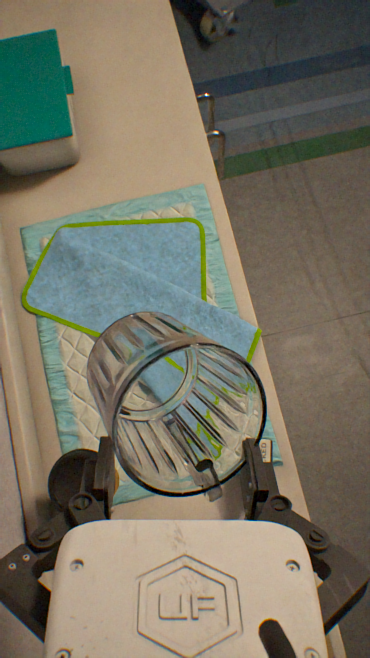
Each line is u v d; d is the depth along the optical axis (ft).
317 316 5.229
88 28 2.558
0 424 1.925
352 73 5.799
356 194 5.489
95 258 2.249
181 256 2.272
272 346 5.184
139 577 0.678
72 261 2.257
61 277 2.273
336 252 5.363
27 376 2.200
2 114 2.182
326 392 5.067
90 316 2.225
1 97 2.200
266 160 5.611
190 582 0.675
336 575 0.773
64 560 0.699
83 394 2.169
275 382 5.107
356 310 5.226
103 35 2.545
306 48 5.891
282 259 5.370
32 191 2.381
